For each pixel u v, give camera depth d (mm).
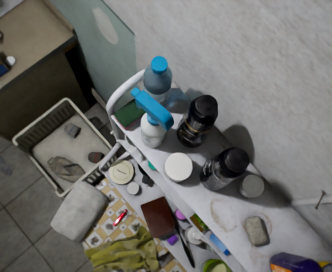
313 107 496
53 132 1927
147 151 796
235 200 781
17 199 2085
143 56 948
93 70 1709
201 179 759
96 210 1230
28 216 2063
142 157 1048
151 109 601
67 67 1629
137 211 1245
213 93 743
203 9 551
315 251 764
